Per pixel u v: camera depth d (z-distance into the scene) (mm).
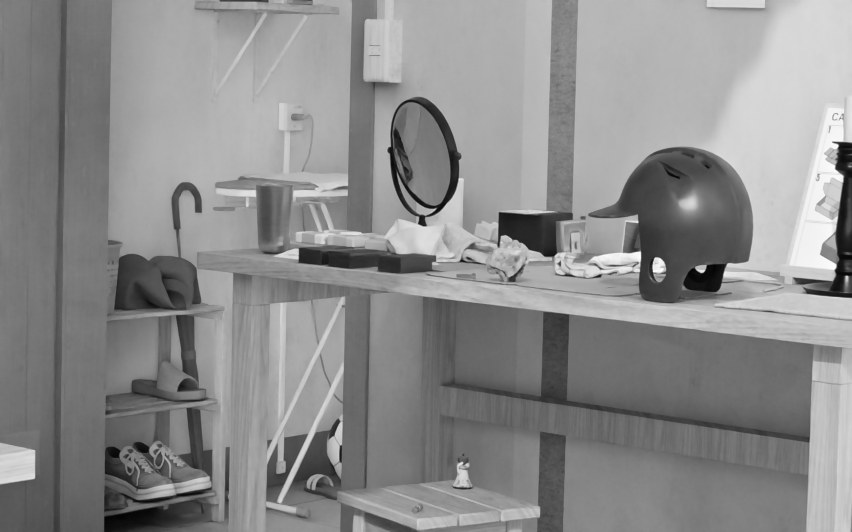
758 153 4400
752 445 4310
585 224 4477
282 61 7090
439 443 4823
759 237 4405
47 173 5651
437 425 4821
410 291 4010
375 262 4172
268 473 7150
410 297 4995
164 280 6475
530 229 4536
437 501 4340
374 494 4388
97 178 5813
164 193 6706
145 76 6613
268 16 7025
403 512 4222
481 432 4876
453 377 4849
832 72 4287
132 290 6378
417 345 4986
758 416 4420
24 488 5650
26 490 5655
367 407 5085
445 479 4848
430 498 4368
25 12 5560
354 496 4360
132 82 6573
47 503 5715
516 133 4787
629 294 3809
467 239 4350
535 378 4776
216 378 6561
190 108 6773
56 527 5786
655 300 3717
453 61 4893
